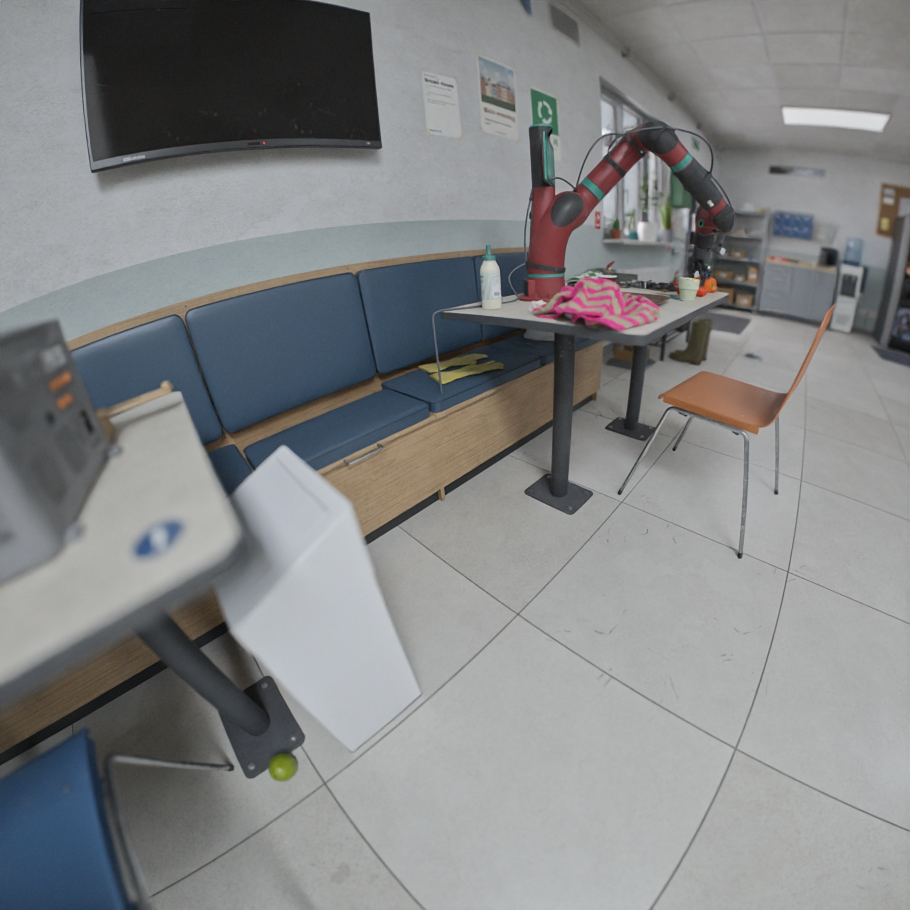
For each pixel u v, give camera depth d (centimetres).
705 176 95.8
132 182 68.8
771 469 147.1
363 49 90.4
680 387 122.8
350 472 110.4
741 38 151.3
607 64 191.7
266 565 47.3
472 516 139.9
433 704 78.8
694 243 126.0
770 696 67.0
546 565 115.7
